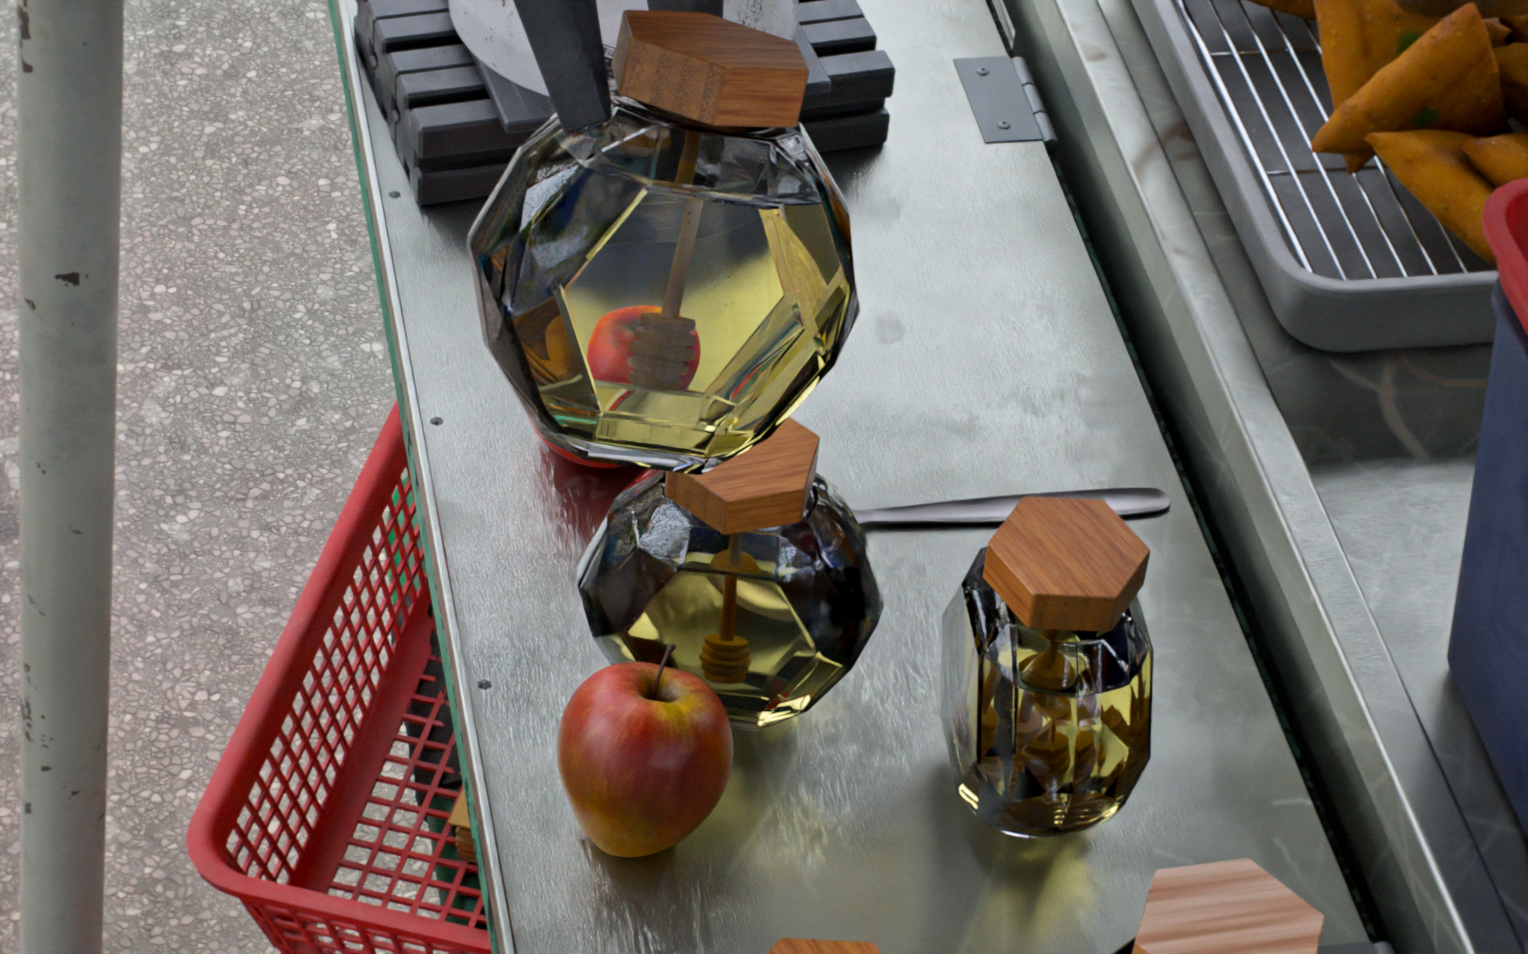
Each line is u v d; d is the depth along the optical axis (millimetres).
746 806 1226
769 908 1192
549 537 1320
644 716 1168
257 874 1424
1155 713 1275
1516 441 1153
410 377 1364
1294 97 1506
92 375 1155
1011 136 1530
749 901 1193
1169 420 1446
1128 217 1442
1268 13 1552
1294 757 1277
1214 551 1355
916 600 1309
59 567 1214
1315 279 1345
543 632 1282
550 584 1301
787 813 1225
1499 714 1202
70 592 1224
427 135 1438
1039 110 1547
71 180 1092
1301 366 1376
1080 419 1394
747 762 1241
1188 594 1323
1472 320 1376
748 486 1179
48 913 1350
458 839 1471
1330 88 1435
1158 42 1506
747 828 1218
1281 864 1224
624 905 1188
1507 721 1195
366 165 1464
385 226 1432
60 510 1194
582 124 915
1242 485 1323
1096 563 1163
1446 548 1304
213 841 1380
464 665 1250
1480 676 1216
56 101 1070
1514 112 1453
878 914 1193
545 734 1244
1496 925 1145
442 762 1521
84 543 1209
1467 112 1413
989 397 1400
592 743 1170
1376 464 1336
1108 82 1482
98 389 1161
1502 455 1167
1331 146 1414
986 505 1349
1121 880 1213
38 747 1283
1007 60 1572
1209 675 1292
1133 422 1395
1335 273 1417
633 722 1167
